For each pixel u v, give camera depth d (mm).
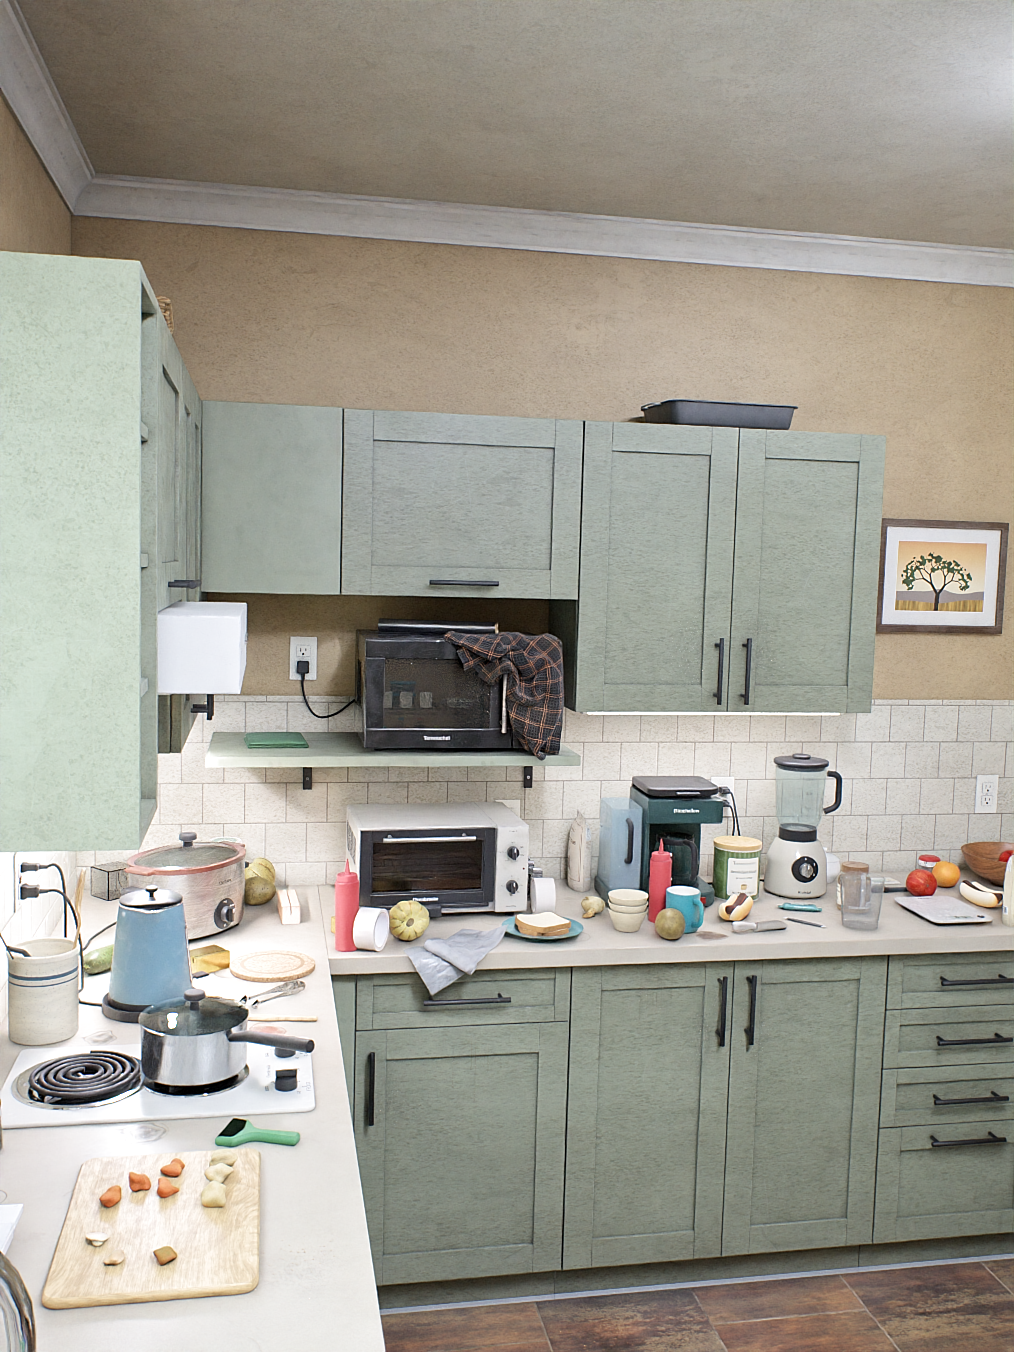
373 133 2677
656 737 3486
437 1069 2864
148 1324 1427
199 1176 1740
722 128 2587
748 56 2217
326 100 2490
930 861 3581
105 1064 2086
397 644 2938
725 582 3140
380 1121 2842
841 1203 3098
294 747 3011
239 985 2550
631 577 3100
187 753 3244
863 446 3175
